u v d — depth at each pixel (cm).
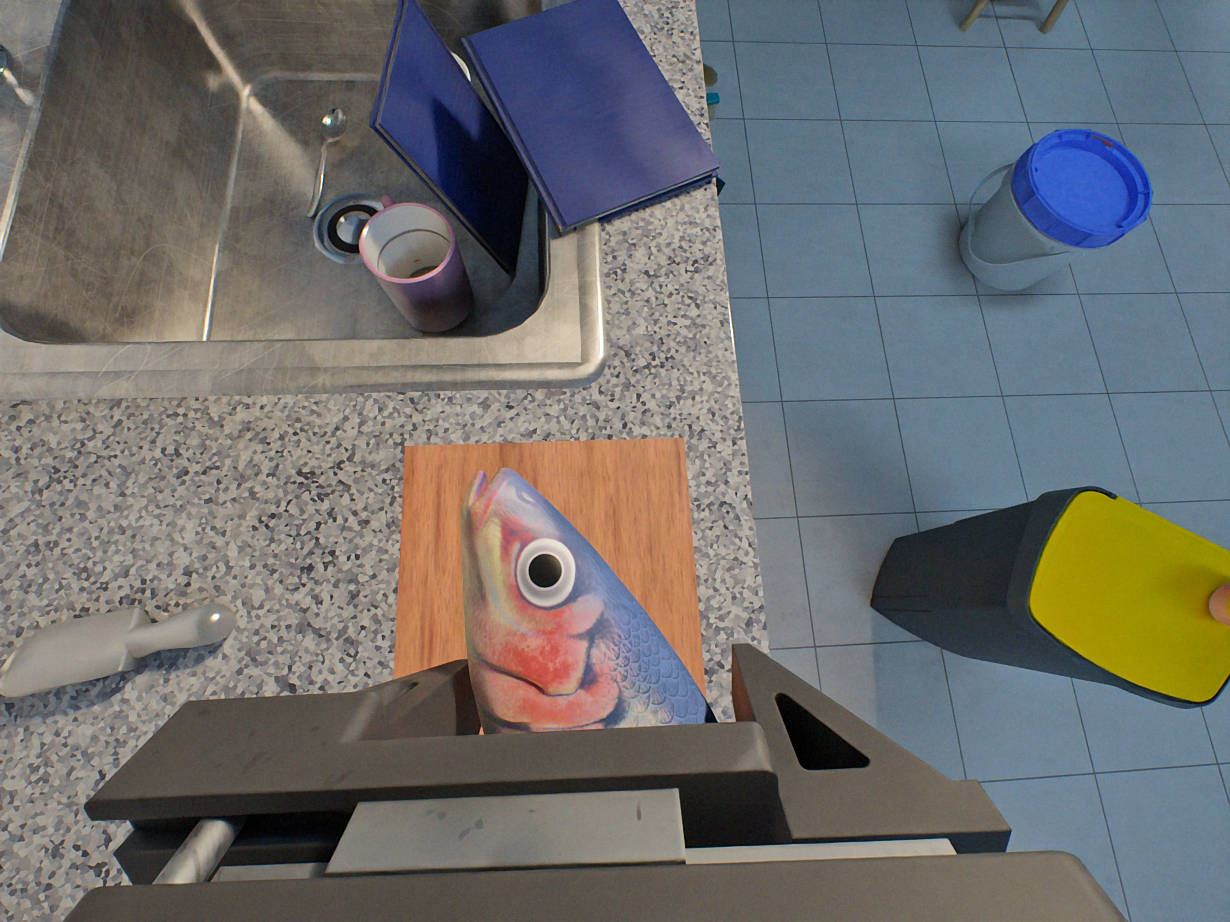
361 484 32.3
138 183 45.3
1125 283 147.8
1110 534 77.6
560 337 35.2
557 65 39.9
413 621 30.4
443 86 44.8
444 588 31.0
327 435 32.9
